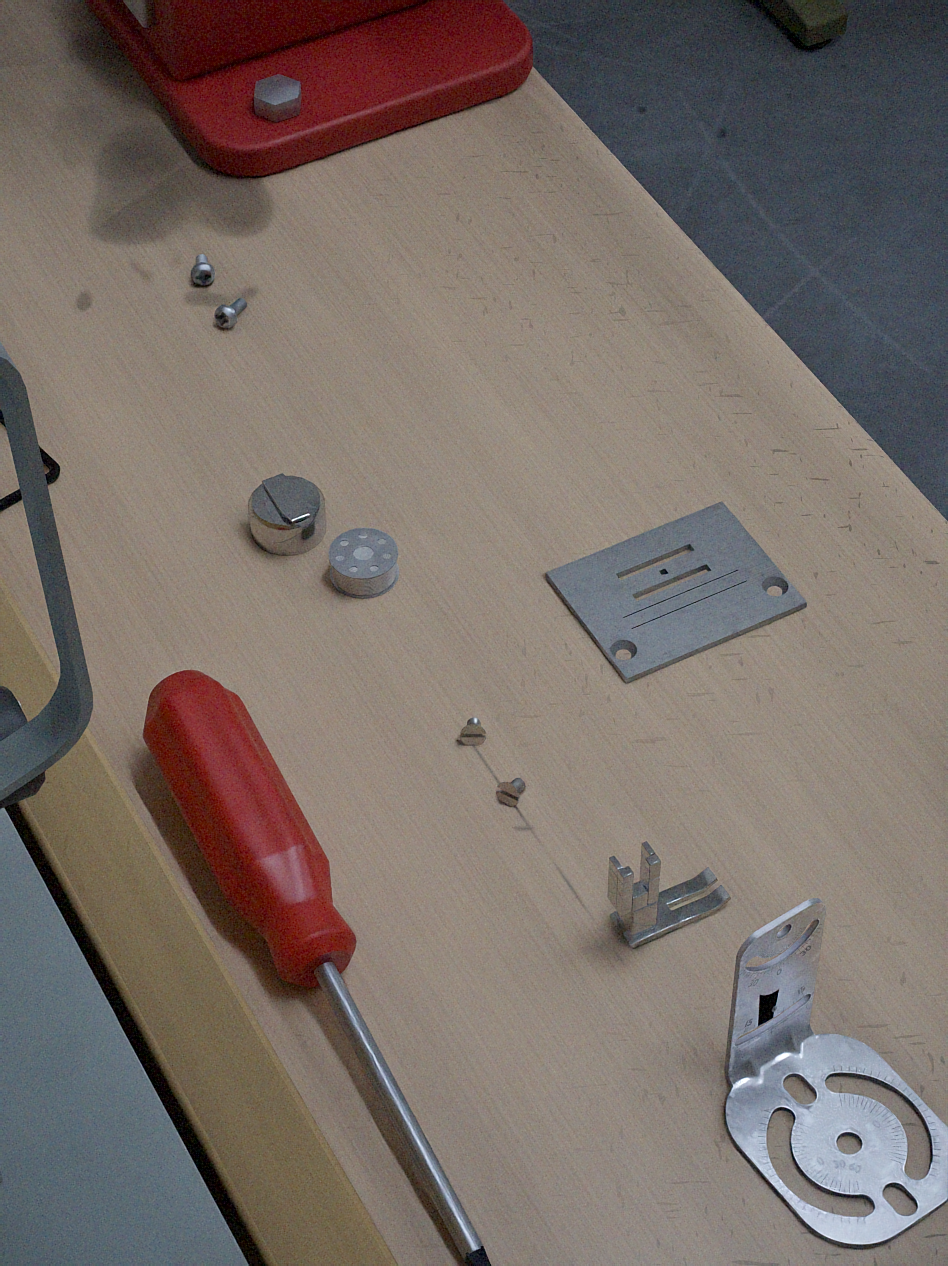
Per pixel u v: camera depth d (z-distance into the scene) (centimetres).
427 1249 67.0
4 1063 57.2
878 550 82.4
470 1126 69.3
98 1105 56.5
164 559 82.6
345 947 71.1
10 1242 54.4
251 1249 56.4
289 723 78.2
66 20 100.8
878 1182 67.8
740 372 87.7
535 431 86.1
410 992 72.0
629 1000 71.8
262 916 71.6
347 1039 71.1
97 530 83.4
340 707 78.6
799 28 238.7
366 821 75.8
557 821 75.7
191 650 80.1
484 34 97.6
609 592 81.1
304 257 91.8
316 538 82.6
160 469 85.1
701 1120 69.3
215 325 89.6
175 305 90.2
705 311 89.7
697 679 79.1
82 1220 54.7
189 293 90.6
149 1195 55.1
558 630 80.5
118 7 99.0
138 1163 55.6
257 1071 58.4
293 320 89.7
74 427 86.4
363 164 95.0
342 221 93.0
